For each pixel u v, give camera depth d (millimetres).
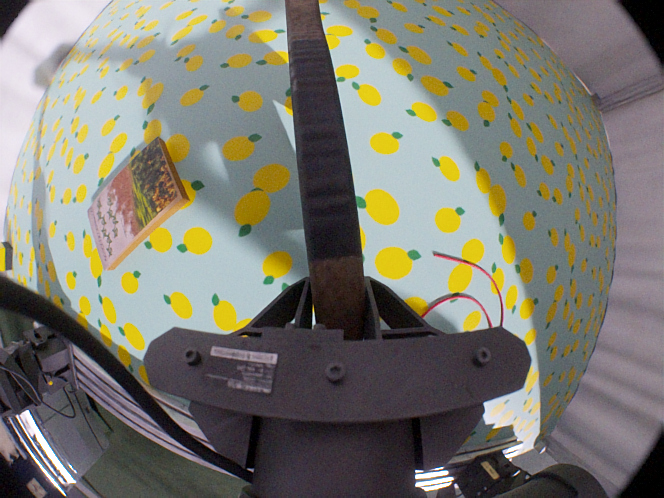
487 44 271
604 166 306
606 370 232
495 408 285
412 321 97
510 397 287
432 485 242
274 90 252
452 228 269
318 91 93
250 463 53
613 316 280
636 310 189
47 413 374
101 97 229
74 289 236
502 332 50
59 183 227
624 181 266
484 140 271
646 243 178
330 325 103
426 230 267
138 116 239
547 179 282
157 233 247
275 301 105
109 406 206
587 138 298
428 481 239
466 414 57
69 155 228
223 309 255
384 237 264
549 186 282
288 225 257
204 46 242
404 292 267
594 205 298
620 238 296
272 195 256
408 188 265
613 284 305
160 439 213
